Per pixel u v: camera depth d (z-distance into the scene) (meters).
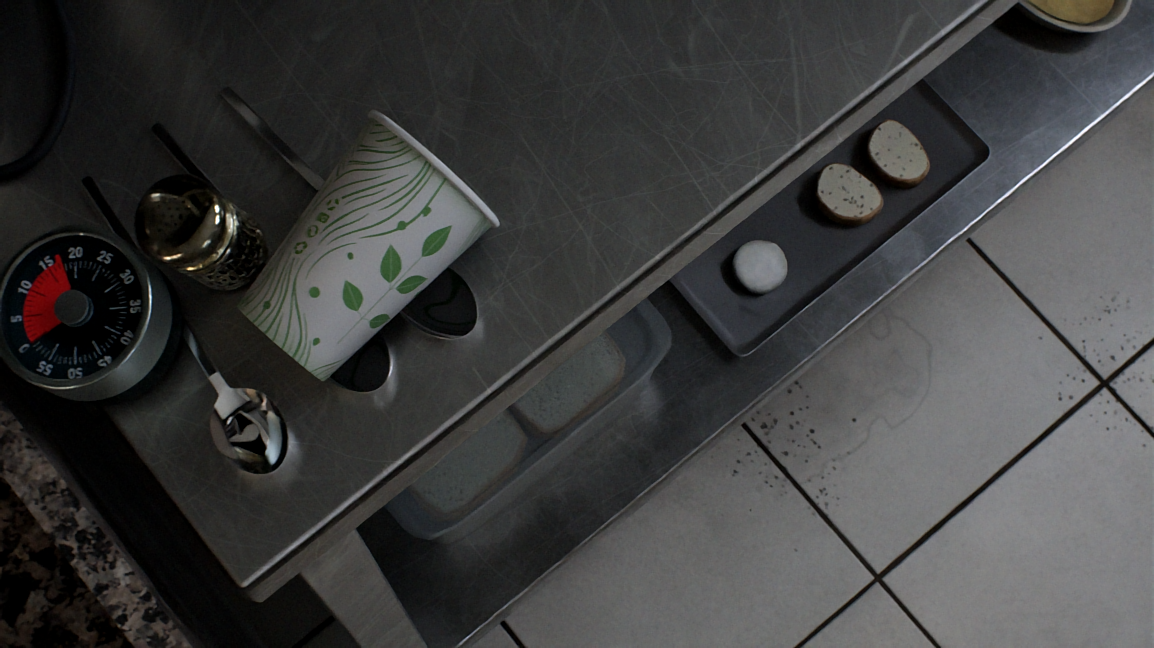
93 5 0.942
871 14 0.936
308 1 0.941
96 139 0.918
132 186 0.910
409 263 0.831
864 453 1.770
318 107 0.923
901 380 1.792
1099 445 1.770
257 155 0.915
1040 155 1.627
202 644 0.889
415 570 1.516
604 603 1.727
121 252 0.850
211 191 0.835
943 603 1.724
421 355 0.881
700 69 0.927
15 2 0.943
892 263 1.596
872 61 0.928
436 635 1.499
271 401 0.867
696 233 0.903
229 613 1.455
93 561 0.831
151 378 0.865
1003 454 1.768
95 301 0.846
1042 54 1.657
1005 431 1.775
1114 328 1.807
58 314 0.840
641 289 0.908
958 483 1.760
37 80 0.929
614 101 0.922
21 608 0.905
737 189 0.907
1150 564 1.734
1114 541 1.741
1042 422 1.778
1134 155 1.864
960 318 1.811
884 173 1.602
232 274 0.871
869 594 1.727
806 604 1.725
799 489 1.759
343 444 0.868
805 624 1.719
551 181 0.909
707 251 1.599
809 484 1.761
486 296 0.890
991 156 1.627
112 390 0.848
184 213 0.831
